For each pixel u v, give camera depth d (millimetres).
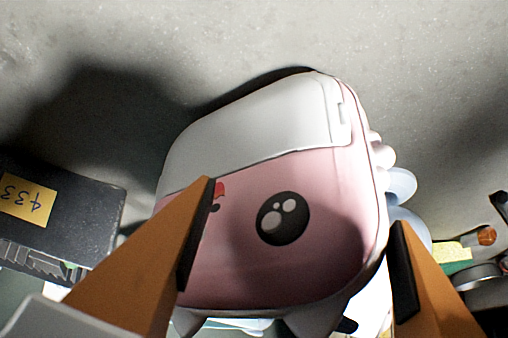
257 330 534
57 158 186
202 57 119
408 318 65
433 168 178
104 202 203
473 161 169
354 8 96
